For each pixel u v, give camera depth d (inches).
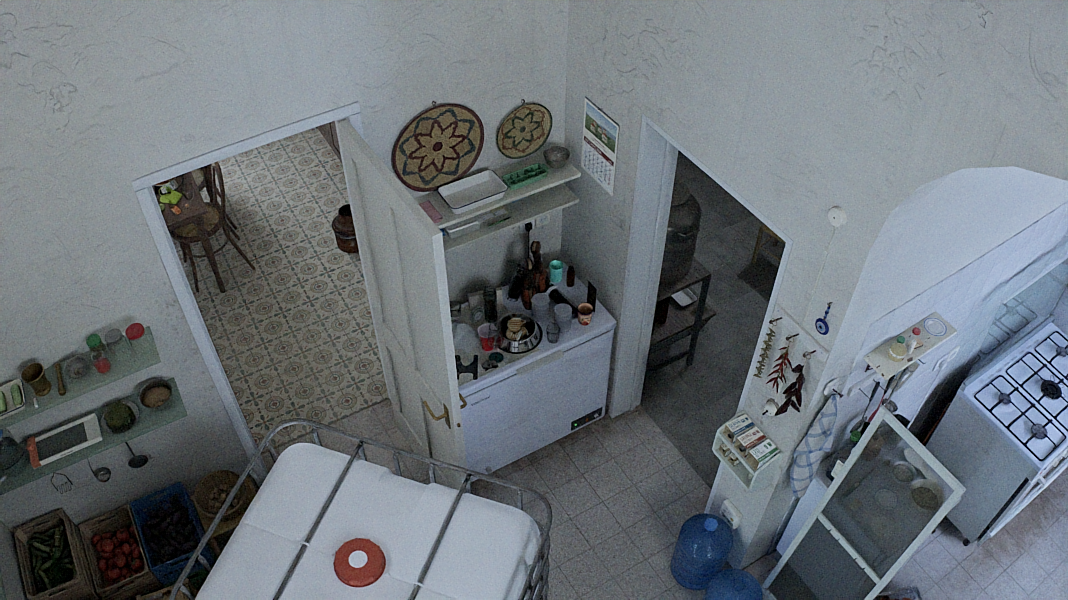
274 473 131.12
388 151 142.05
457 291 174.57
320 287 223.06
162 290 134.29
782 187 111.70
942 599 159.97
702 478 182.71
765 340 124.44
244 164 261.34
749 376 136.49
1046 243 144.96
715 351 208.30
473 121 146.87
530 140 157.65
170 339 141.65
